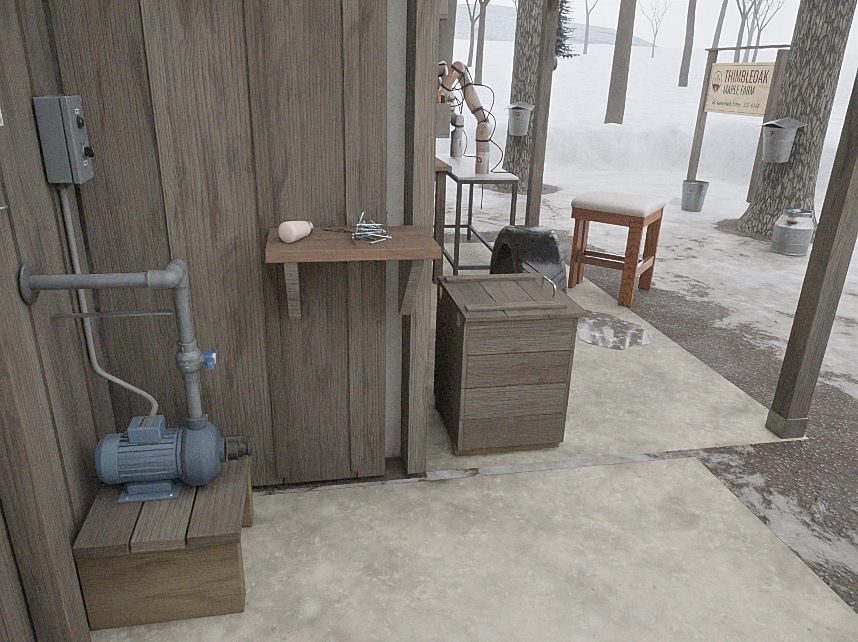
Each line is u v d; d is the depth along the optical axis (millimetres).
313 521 2053
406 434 2252
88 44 1625
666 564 1913
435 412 2735
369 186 1886
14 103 1388
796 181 5908
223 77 1710
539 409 2385
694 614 1736
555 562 1908
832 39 5491
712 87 8337
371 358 2090
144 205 1790
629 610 1743
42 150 1507
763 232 6113
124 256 1830
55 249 1581
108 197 1765
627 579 1851
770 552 1974
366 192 1891
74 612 1403
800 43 5642
